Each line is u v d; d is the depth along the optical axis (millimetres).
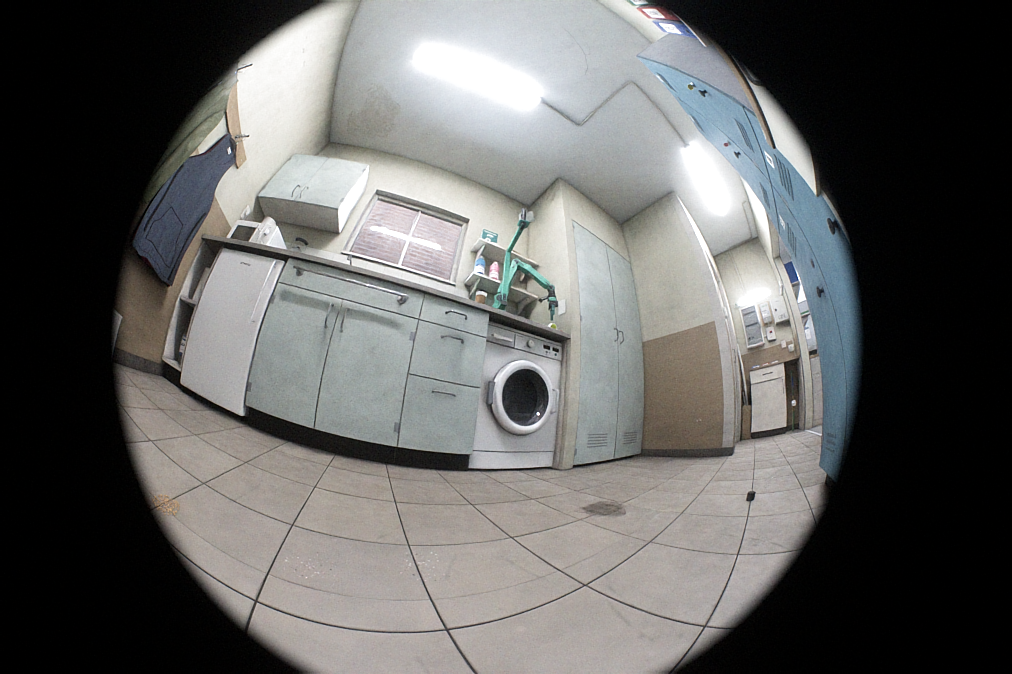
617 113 1208
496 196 2458
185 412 321
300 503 349
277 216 1247
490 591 237
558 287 1842
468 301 1290
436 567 291
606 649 71
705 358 1424
